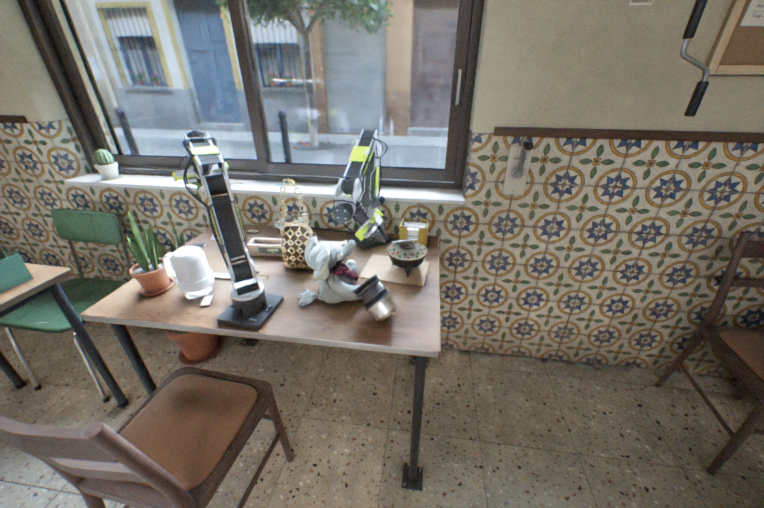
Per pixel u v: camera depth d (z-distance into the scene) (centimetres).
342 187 110.8
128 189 160.5
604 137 120.4
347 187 108.4
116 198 164.0
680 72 109.1
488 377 165.0
